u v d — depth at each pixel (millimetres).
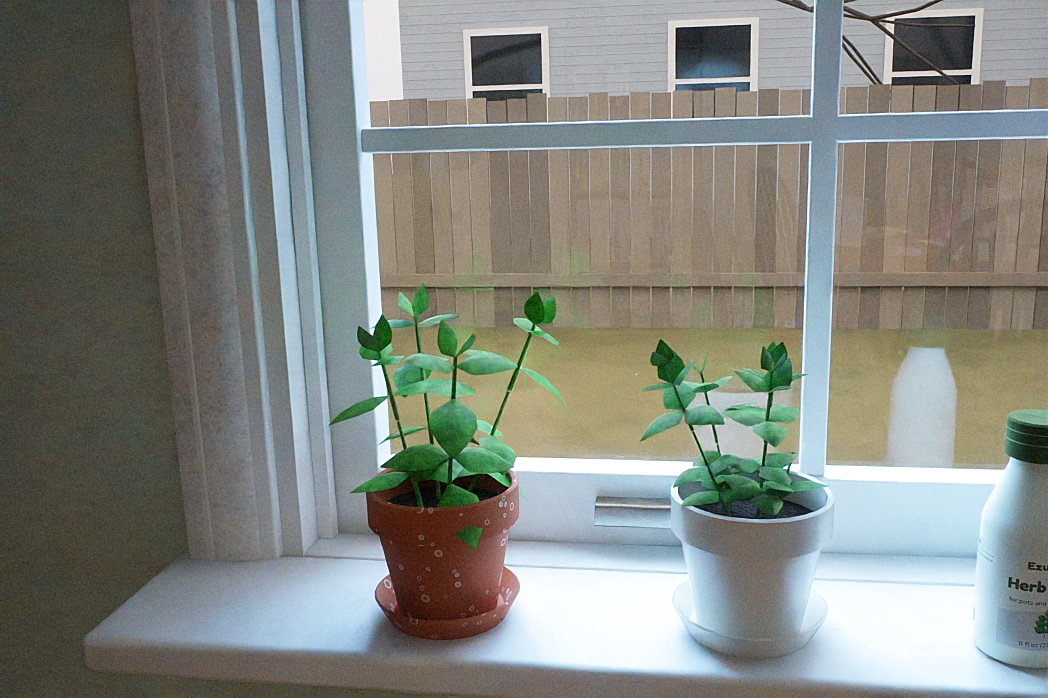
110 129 698
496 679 593
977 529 709
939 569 694
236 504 730
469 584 616
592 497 750
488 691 596
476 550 609
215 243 688
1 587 799
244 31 667
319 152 724
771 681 567
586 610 651
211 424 718
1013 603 562
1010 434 559
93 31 684
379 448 773
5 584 798
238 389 712
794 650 592
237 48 668
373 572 715
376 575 710
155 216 690
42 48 692
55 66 694
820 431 717
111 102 693
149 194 688
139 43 663
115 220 712
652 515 725
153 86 668
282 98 702
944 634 608
